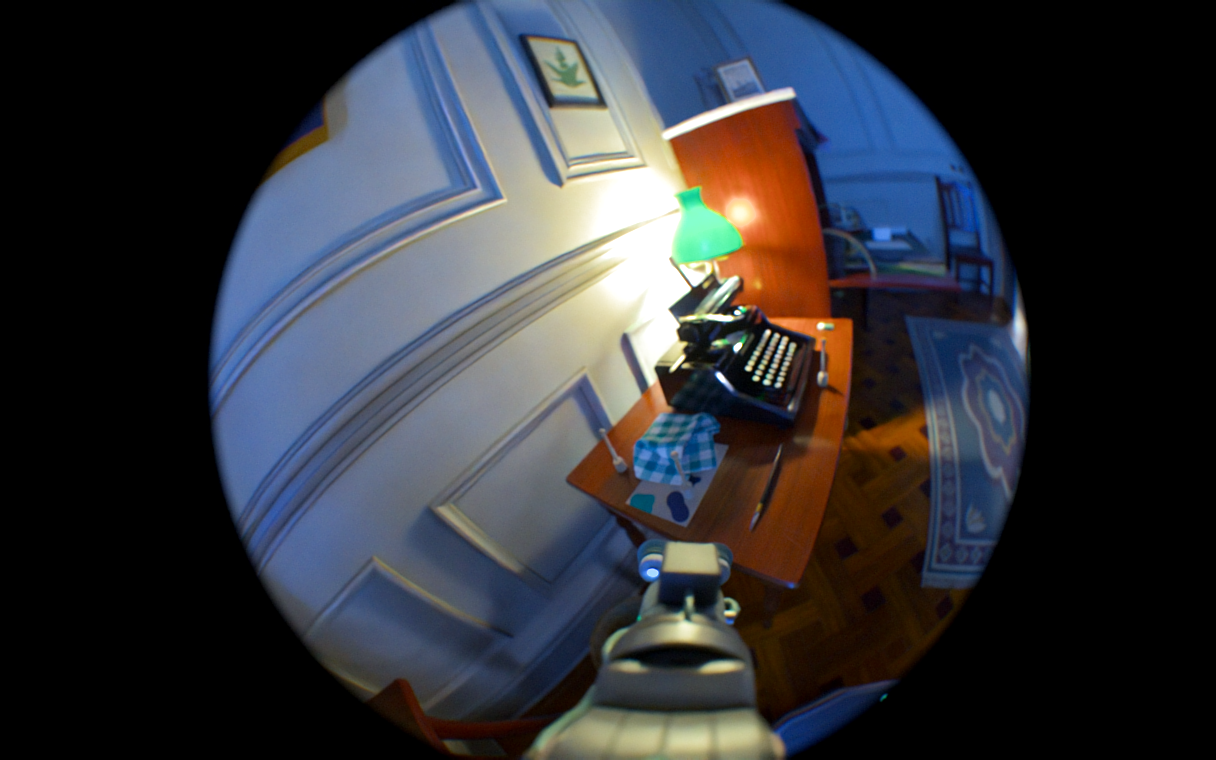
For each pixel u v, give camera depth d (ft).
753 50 4.164
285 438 0.820
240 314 0.533
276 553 0.624
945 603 0.941
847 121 4.237
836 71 3.175
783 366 1.903
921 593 1.298
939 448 2.367
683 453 1.740
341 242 0.966
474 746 1.036
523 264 1.806
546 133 1.701
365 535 1.145
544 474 2.081
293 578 0.674
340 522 1.036
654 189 2.677
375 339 1.207
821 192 3.779
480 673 1.597
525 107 1.537
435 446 1.500
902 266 2.051
